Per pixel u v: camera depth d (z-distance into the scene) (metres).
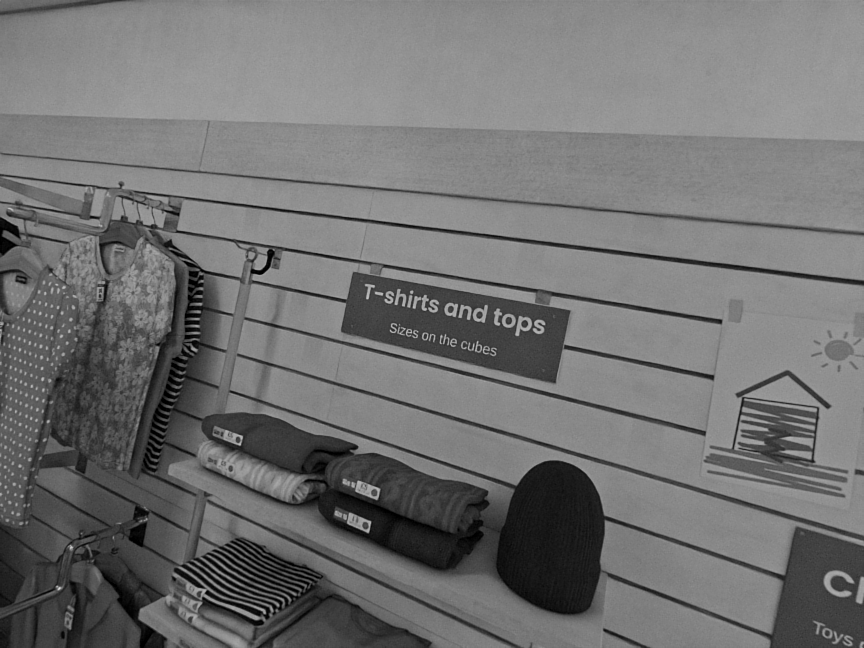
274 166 1.251
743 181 0.834
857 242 0.776
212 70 1.410
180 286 1.227
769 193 0.818
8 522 1.015
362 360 1.118
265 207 1.283
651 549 0.857
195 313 1.250
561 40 1.009
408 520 0.793
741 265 0.837
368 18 1.207
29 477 1.010
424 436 1.043
